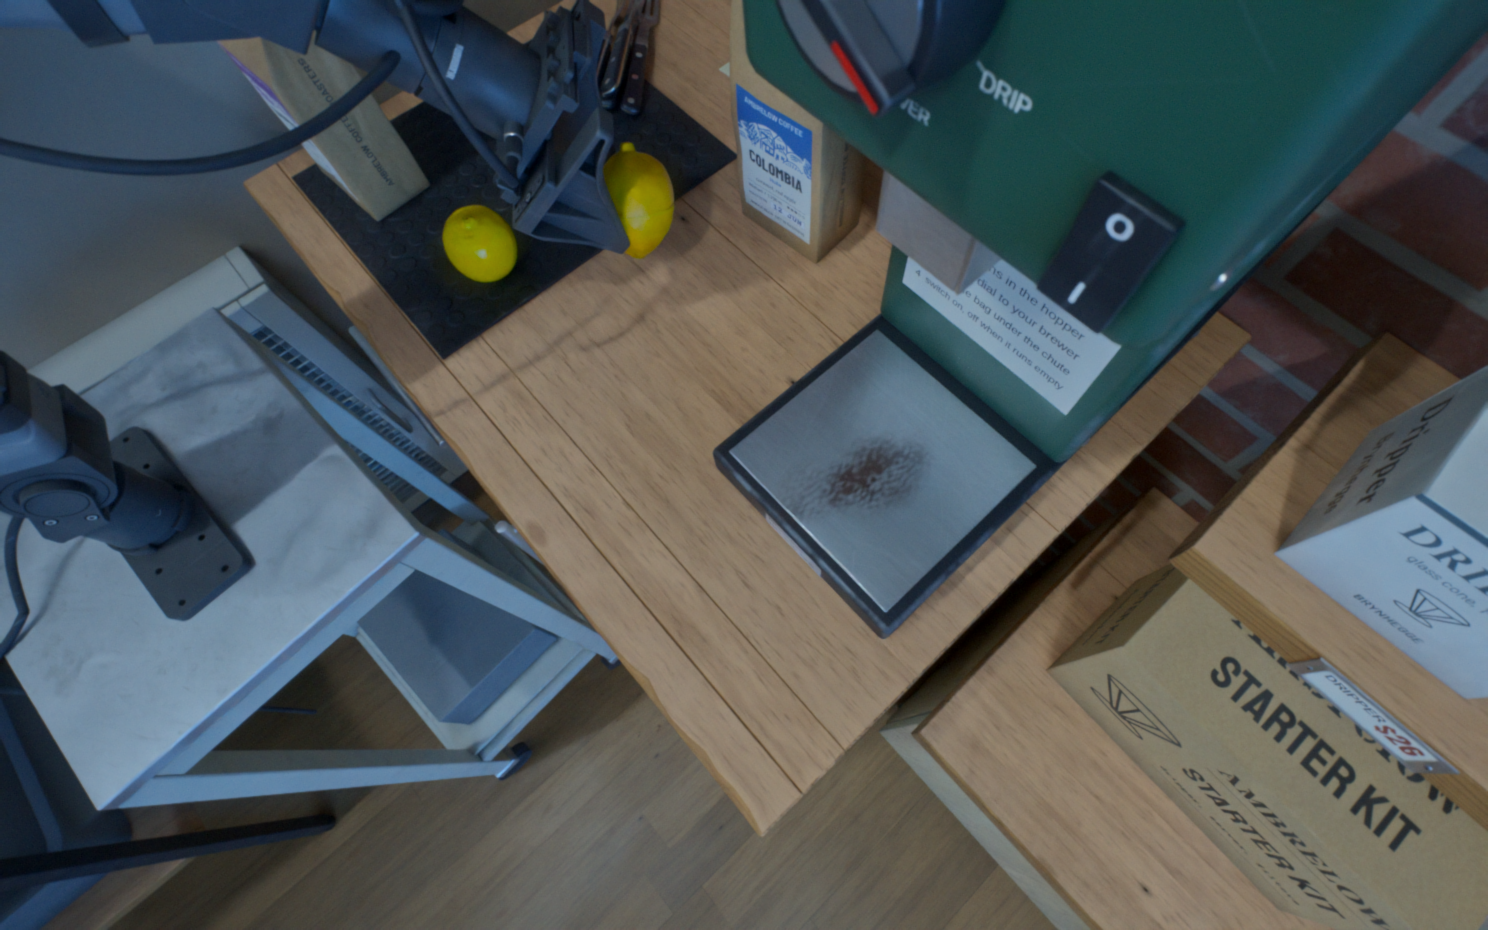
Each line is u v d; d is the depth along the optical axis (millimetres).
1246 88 135
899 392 514
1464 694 393
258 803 1245
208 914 1179
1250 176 145
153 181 744
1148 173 162
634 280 613
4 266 707
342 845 1215
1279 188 146
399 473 983
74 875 793
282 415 624
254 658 540
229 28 310
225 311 811
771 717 468
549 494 536
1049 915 1016
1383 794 507
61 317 772
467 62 370
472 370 581
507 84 385
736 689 476
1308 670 422
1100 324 193
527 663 1096
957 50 164
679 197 648
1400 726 392
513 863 1197
